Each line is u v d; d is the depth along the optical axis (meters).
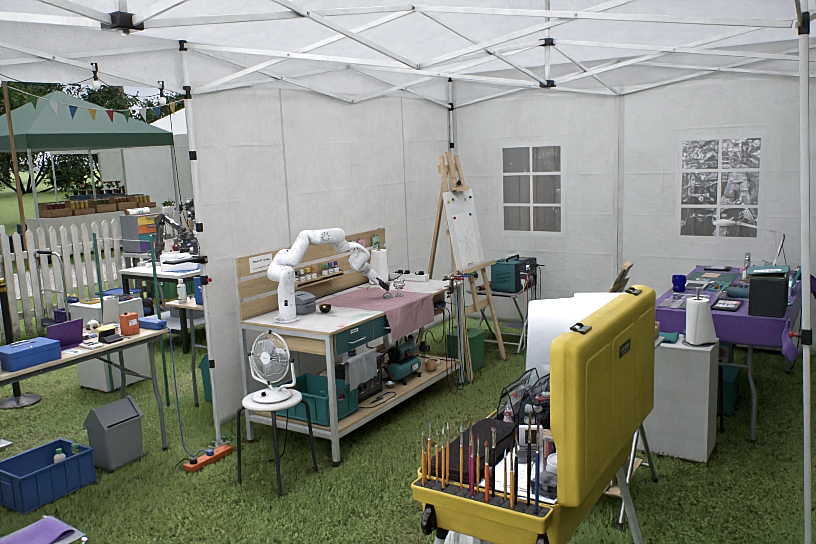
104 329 3.884
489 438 2.016
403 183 5.823
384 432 4.311
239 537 3.177
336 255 5.126
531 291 5.842
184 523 3.337
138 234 7.454
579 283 6.025
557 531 1.698
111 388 5.218
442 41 5.418
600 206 5.819
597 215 5.845
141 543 3.142
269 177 4.501
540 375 2.422
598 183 5.796
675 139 5.420
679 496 3.393
